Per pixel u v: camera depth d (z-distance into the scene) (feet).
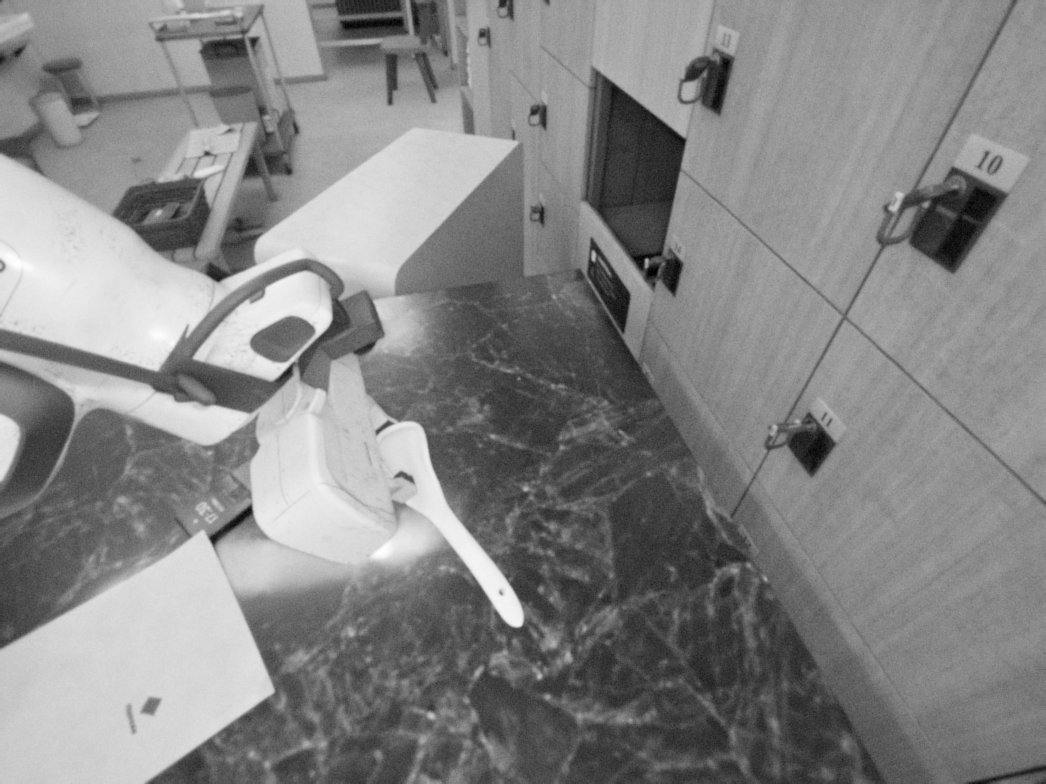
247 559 2.185
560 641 1.950
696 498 2.386
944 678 1.867
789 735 1.726
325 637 1.962
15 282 0.666
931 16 1.498
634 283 3.989
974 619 1.713
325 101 15.049
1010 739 1.648
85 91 15.134
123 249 0.773
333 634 1.970
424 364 3.031
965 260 1.543
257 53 10.997
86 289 0.721
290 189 10.922
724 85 2.591
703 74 2.598
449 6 15.962
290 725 1.756
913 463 1.852
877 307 1.886
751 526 2.985
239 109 10.471
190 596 2.068
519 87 6.228
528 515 2.330
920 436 1.805
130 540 2.245
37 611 2.023
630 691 1.829
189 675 1.862
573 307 3.408
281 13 15.049
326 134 13.161
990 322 1.504
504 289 3.555
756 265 2.524
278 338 0.890
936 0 1.475
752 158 2.406
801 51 2.002
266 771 1.663
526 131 6.284
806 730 1.735
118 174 11.621
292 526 0.929
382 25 22.149
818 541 2.435
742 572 2.134
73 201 0.745
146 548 2.219
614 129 4.413
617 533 2.265
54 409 0.752
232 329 0.873
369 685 1.846
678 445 2.603
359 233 3.896
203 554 2.176
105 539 2.248
